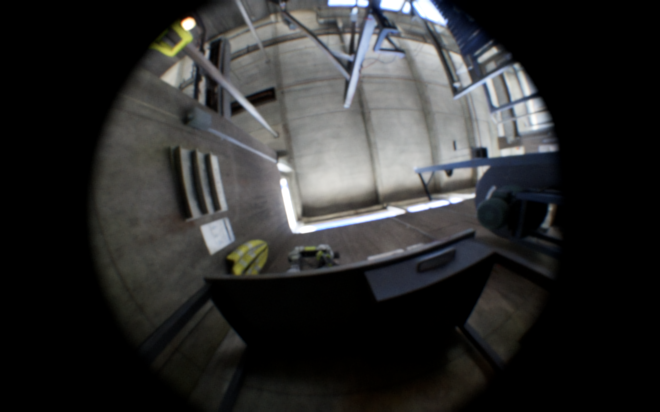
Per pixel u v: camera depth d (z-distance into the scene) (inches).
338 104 154.22
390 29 18.76
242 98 61.42
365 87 147.43
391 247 55.60
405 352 15.42
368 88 147.74
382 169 174.91
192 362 10.83
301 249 32.48
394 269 14.14
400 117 157.40
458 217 65.85
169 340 6.04
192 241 22.09
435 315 11.96
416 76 133.57
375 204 168.45
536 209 14.84
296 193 149.29
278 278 15.64
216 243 29.45
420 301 11.02
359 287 16.10
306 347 18.52
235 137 42.80
